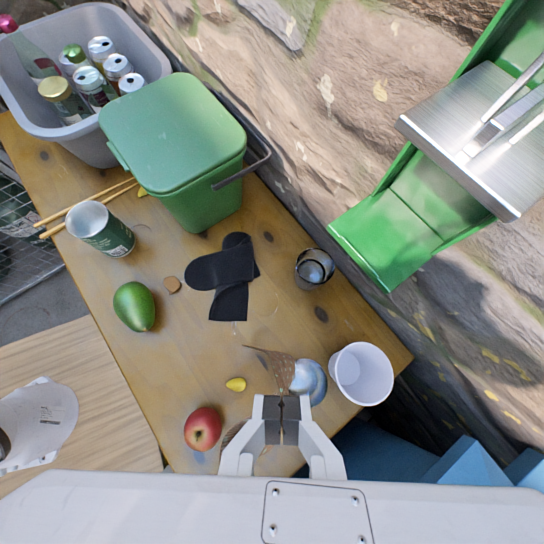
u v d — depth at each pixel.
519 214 0.131
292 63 0.329
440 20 0.185
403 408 0.768
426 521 0.082
